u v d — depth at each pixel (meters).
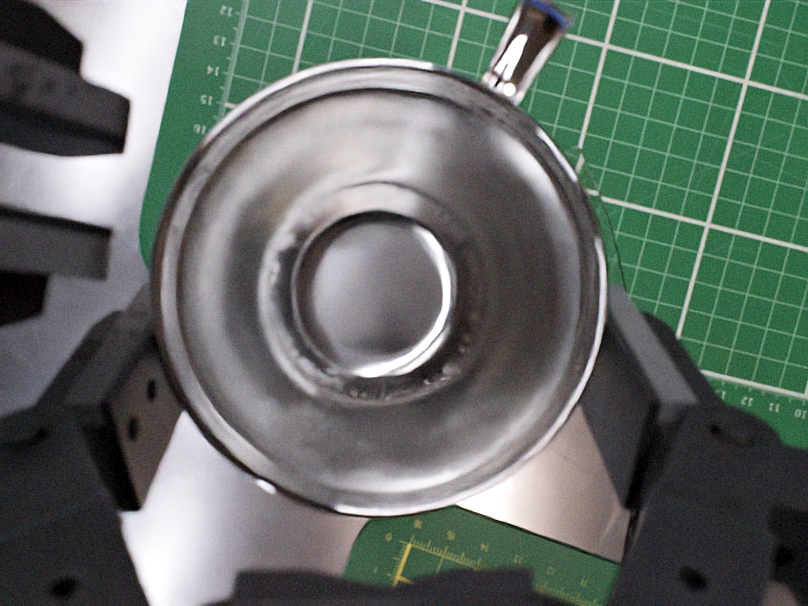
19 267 0.067
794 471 0.084
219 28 0.213
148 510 0.225
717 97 0.218
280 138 0.122
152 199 0.216
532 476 0.228
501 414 0.128
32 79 0.066
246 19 0.213
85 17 0.214
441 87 0.108
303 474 0.111
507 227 0.146
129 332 0.102
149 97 0.216
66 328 0.220
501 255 0.154
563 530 0.229
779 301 0.223
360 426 0.149
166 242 0.103
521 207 0.134
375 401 0.159
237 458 0.103
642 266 0.221
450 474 0.113
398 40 0.214
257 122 0.107
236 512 0.226
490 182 0.140
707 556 0.061
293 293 0.163
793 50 0.218
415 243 0.166
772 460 0.079
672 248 0.221
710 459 0.079
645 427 0.092
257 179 0.133
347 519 0.227
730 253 0.222
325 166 0.149
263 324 0.155
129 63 0.215
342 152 0.145
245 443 0.108
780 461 0.079
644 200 0.220
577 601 0.229
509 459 0.108
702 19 0.216
